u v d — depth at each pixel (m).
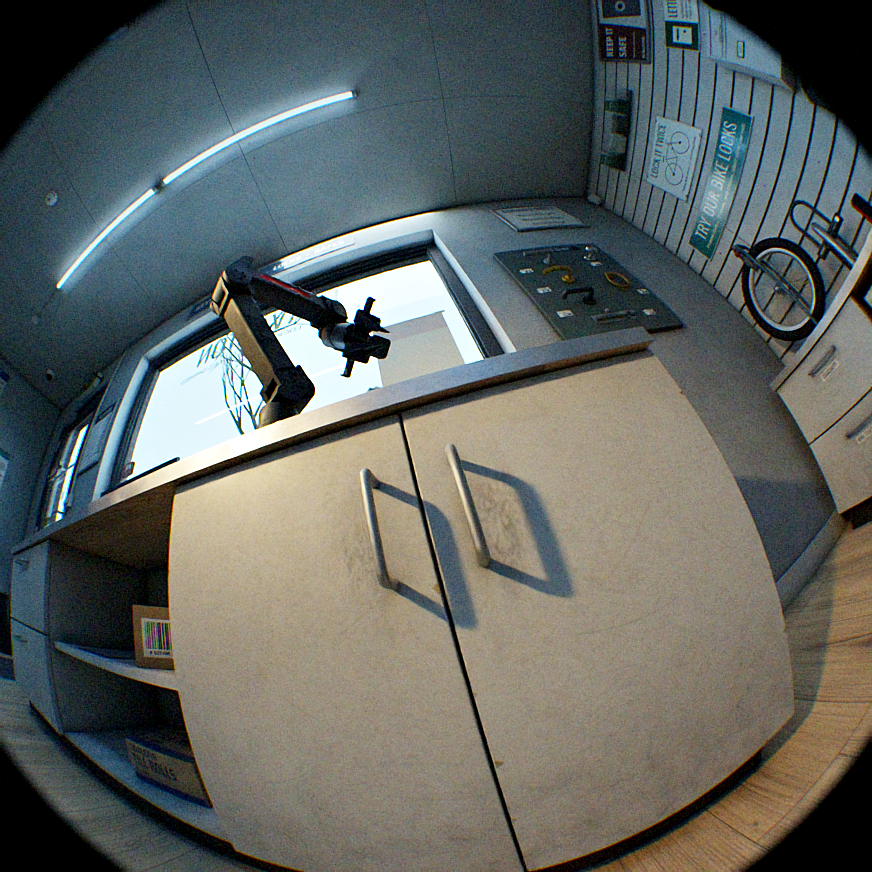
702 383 0.726
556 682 0.188
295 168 1.107
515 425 0.304
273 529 0.286
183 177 0.859
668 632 0.185
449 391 0.330
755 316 0.688
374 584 0.249
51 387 1.327
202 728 0.178
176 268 1.303
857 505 0.294
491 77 0.803
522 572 0.237
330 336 0.591
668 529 0.229
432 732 0.180
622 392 0.305
